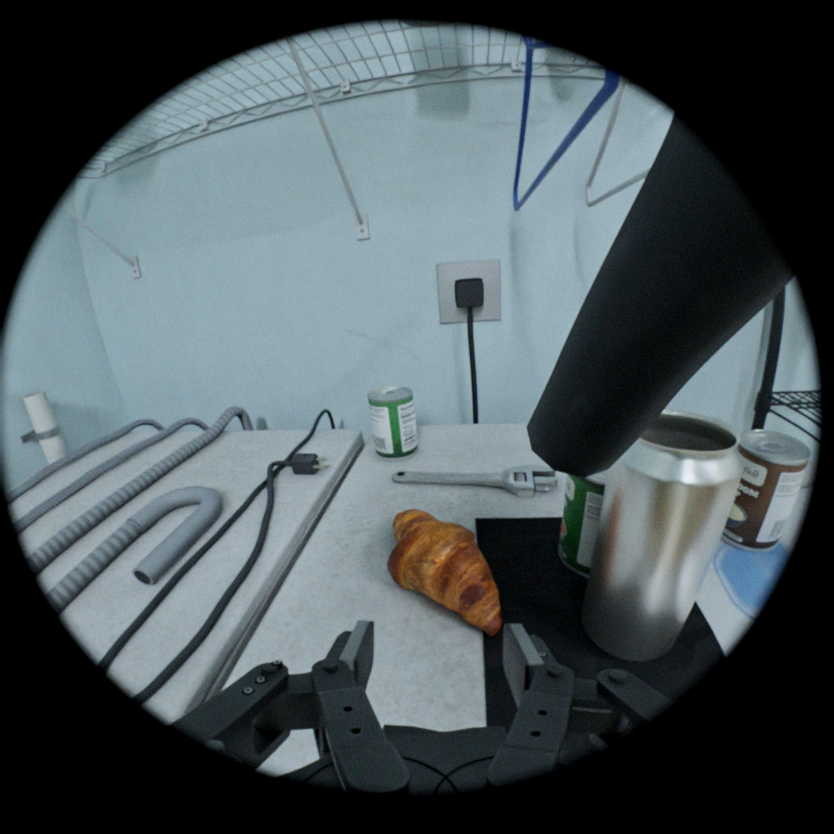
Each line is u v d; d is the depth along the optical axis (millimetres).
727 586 246
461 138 571
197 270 727
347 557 337
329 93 567
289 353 768
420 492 433
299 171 627
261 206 660
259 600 311
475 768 64
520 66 499
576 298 643
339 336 738
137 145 636
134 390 870
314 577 314
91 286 777
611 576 196
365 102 567
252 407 833
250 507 435
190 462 568
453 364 725
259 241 687
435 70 531
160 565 319
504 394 732
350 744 66
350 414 802
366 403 786
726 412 674
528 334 681
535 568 300
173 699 205
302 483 482
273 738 90
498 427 600
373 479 473
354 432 634
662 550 167
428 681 215
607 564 198
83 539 380
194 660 238
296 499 445
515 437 557
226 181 650
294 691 99
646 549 173
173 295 756
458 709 195
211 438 635
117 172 664
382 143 591
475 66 519
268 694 91
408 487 446
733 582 247
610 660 211
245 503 431
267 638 254
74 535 370
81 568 305
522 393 726
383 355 739
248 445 617
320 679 99
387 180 614
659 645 191
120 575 325
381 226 646
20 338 609
